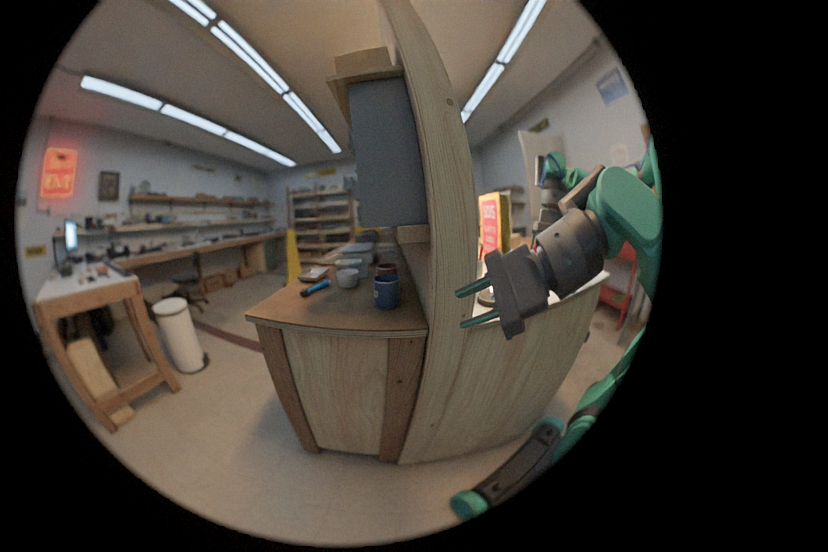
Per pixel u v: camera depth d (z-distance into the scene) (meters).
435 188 0.339
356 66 0.399
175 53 0.842
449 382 0.333
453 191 0.330
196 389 0.792
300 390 0.475
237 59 1.183
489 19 0.651
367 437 0.425
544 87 1.146
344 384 0.434
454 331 0.334
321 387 0.454
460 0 0.584
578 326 0.213
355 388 0.427
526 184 2.380
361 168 0.419
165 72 0.990
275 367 0.480
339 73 0.413
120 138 1.445
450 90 0.315
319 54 1.406
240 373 1.096
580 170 0.227
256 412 0.740
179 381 0.802
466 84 1.716
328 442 0.470
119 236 1.559
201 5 0.483
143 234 1.998
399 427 0.385
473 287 0.213
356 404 0.428
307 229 5.184
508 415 0.266
